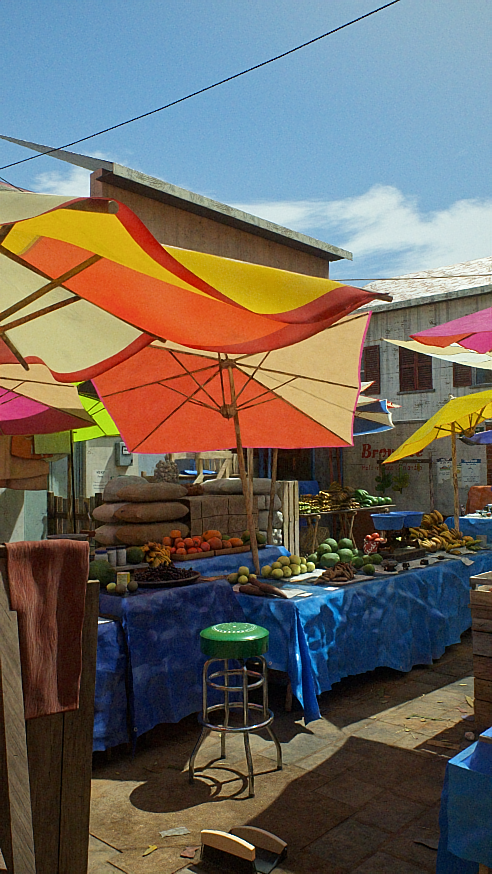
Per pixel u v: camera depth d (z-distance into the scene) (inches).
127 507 263.04
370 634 199.02
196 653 167.11
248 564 218.49
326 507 395.77
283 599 180.08
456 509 318.02
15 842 79.46
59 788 101.98
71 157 459.05
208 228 459.65
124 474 401.66
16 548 93.33
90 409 318.51
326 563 228.53
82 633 100.51
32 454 328.33
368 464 518.19
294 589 191.62
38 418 283.83
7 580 91.69
